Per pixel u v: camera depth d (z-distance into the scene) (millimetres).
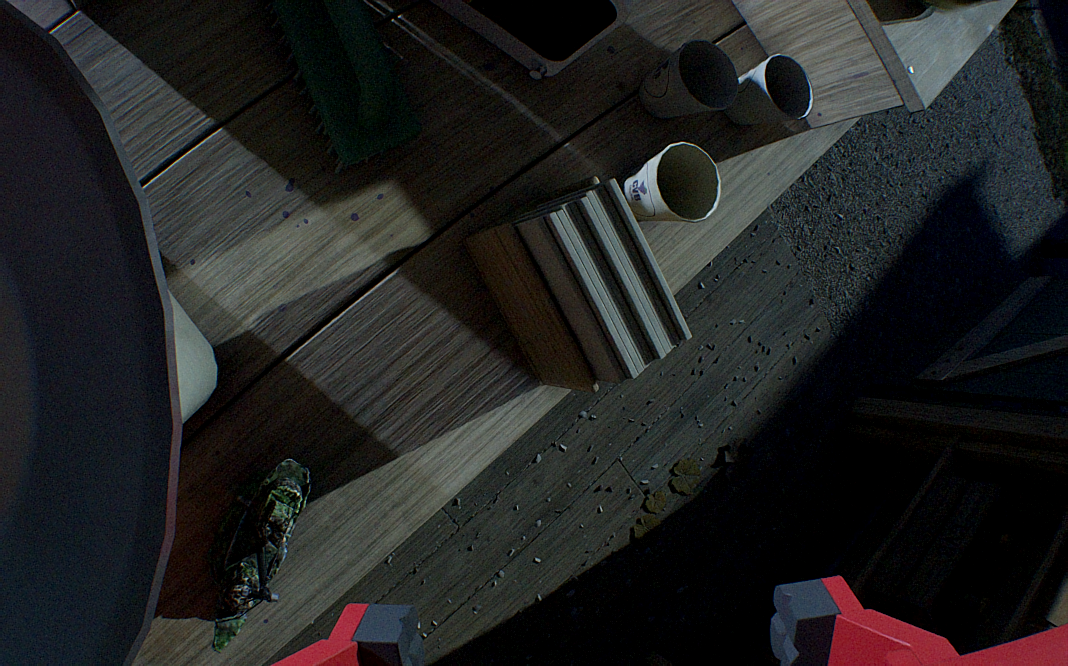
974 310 2154
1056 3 2896
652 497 1682
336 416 492
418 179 508
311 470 486
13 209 173
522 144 541
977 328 1943
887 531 1939
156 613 438
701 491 1748
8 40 139
